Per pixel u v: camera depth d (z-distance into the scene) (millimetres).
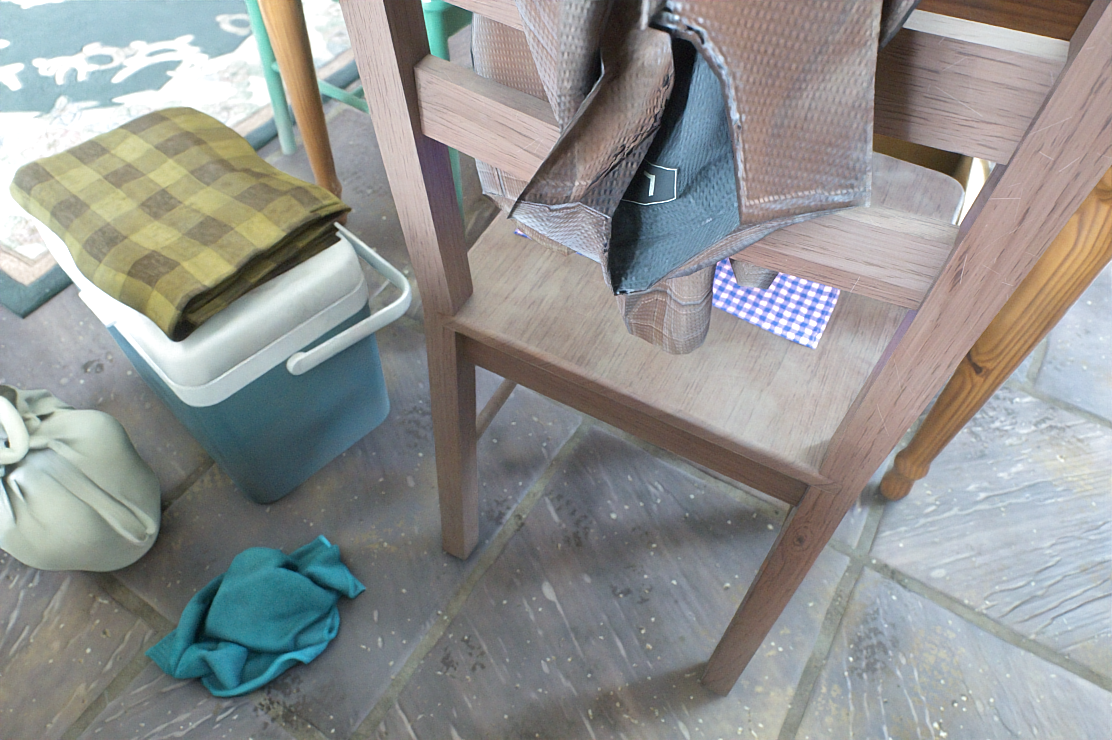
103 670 938
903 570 1042
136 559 984
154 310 785
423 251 632
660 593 1014
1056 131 315
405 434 1155
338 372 1009
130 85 1667
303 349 930
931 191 818
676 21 246
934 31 317
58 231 849
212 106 1626
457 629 979
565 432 1164
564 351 671
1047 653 980
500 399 942
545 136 463
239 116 1607
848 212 413
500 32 452
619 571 1031
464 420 821
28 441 790
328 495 1089
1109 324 1323
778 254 445
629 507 1089
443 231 613
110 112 1606
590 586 1017
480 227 1437
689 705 929
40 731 895
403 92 491
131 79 1681
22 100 1626
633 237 373
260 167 928
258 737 897
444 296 674
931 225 408
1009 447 1164
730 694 938
